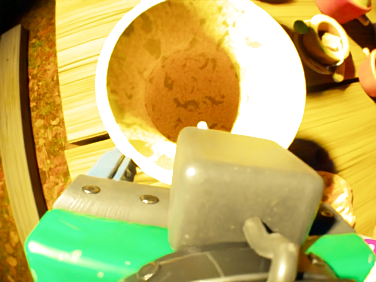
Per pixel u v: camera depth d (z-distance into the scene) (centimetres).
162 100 22.1
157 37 13.4
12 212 87.8
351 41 26.4
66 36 24.7
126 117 12.1
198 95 23.0
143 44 13.0
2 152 89.7
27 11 105.2
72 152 23.6
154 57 14.2
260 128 13.0
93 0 25.2
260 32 12.6
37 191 93.4
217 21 13.3
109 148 23.8
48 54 103.3
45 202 97.2
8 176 88.9
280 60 12.5
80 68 24.4
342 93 25.5
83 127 23.9
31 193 88.9
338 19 24.8
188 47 15.5
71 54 24.5
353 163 24.8
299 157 24.5
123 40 12.0
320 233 5.5
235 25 13.1
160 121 22.2
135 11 11.8
